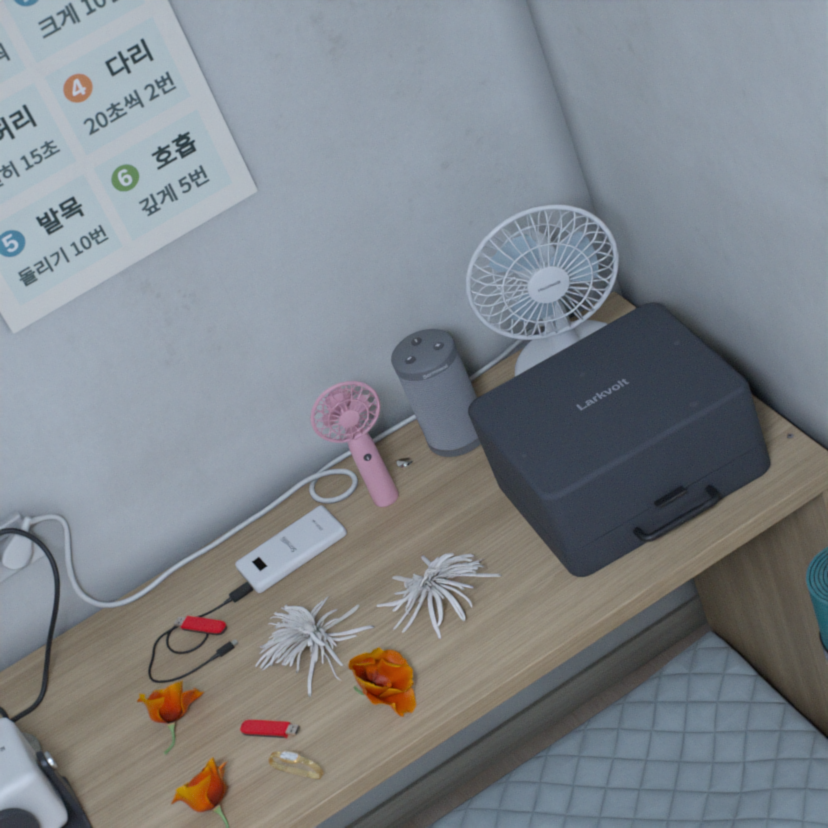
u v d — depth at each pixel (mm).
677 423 2097
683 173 2141
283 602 2303
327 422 2274
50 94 2045
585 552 2136
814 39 1695
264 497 2459
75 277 2166
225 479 2415
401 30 2216
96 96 2071
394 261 2372
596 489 2091
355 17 2179
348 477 2441
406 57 2236
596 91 2237
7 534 2287
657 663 2952
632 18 2025
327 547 2347
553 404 2192
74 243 2145
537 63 2327
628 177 2303
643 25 2009
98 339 2228
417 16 2216
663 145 2147
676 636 2964
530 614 2149
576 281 2527
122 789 2157
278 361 2364
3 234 2099
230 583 2362
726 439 2132
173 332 2271
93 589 2402
